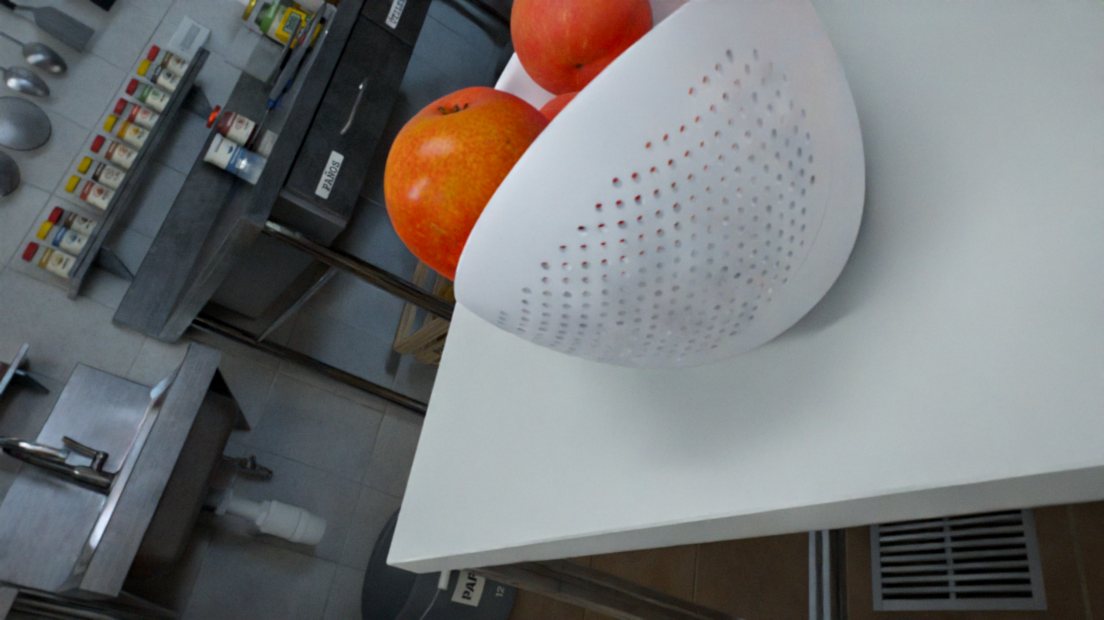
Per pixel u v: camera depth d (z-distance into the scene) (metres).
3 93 1.758
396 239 2.260
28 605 1.150
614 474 0.416
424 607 1.599
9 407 1.576
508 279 0.255
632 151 0.227
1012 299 0.272
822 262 0.285
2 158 1.669
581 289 0.248
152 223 1.861
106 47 1.932
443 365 0.689
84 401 1.642
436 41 2.611
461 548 0.520
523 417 0.526
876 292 0.322
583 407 0.470
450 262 0.271
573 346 0.282
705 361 0.309
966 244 0.297
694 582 1.318
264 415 1.872
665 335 0.270
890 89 0.368
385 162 2.325
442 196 0.253
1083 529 0.875
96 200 1.712
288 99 1.516
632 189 0.229
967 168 0.312
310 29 1.666
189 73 1.889
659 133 0.226
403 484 2.028
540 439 0.495
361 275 1.417
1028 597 0.908
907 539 1.041
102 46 1.927
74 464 1.596
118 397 1.682
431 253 0.269
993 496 0.265
